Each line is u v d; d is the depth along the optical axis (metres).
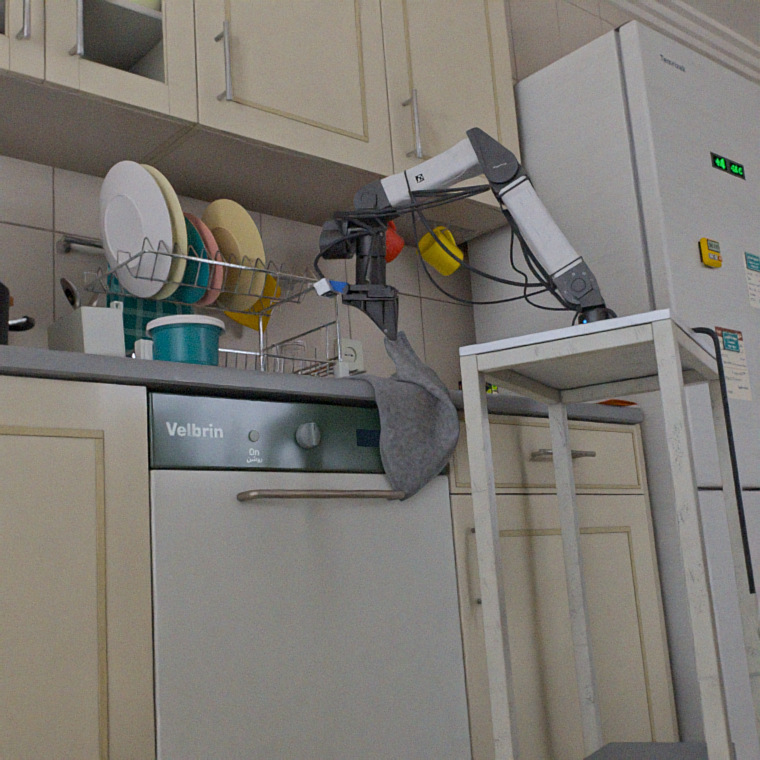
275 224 2.406
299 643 1.526
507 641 1.487
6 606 1.250
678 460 1.390
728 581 2.177
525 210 1.751
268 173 2.158
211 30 1.973
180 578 1.416
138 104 1.825
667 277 2.277
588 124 2.486
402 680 1.645
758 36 4.174
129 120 1.873
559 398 1.915
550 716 1.860
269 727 1.463
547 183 2.573
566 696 1.900
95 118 1.856
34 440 1.317
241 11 2.034
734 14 3.991
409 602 1.688
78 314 1.711
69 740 1.268
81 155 2.004
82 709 1.287
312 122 2.100
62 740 1.263
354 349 2.479
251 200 2.299
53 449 1.331
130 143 1.967
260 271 1.900
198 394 1.544
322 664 1.546
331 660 1.559
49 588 1.290
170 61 1.891
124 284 1.944
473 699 1.740
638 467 2.201
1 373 1.312
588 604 1.997
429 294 2.713
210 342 1.544
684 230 2.356
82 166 2.054
